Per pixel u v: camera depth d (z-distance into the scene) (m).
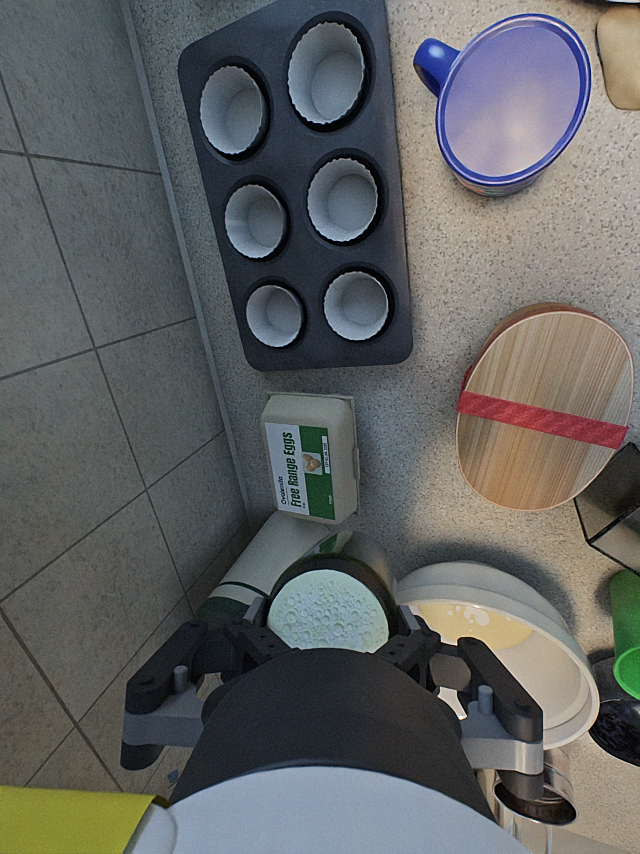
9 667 0.287
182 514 0.456
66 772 0.330
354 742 0.069
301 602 0.201
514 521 0.430
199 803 0.052
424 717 0.086
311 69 0.319
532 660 0.452
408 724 0.079
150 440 0.409
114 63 0.351
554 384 0.295
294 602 0.202
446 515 0.460
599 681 0.416
